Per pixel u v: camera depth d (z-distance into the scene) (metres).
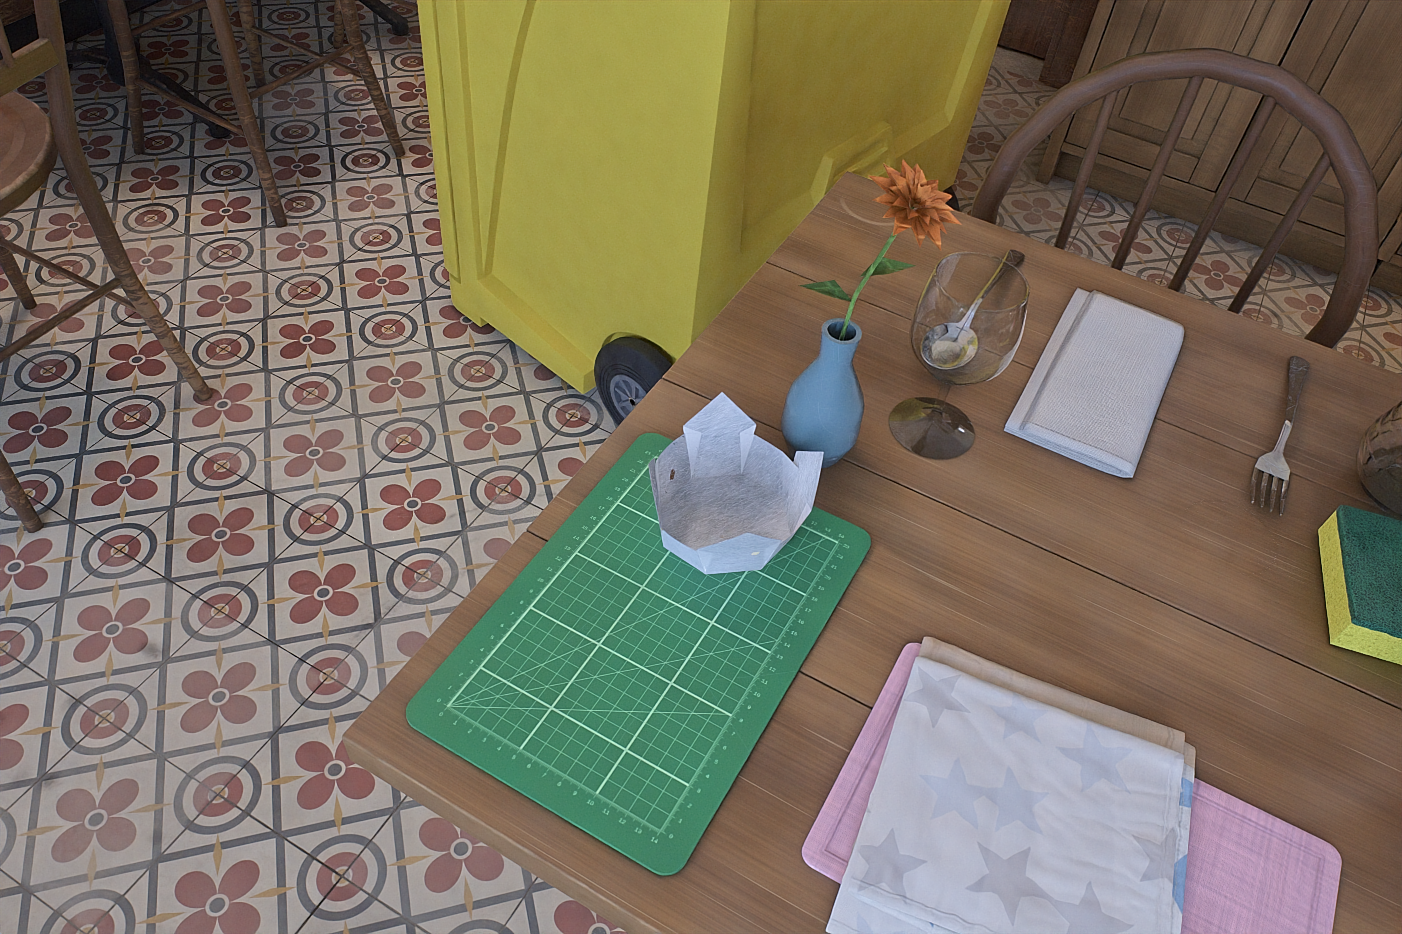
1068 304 0.902
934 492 0.745
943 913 0.537
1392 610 0.665
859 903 0.541
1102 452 0.773
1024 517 0.736
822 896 0.548
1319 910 0.560
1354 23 1.947
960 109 1.850
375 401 1.804
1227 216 2.326
